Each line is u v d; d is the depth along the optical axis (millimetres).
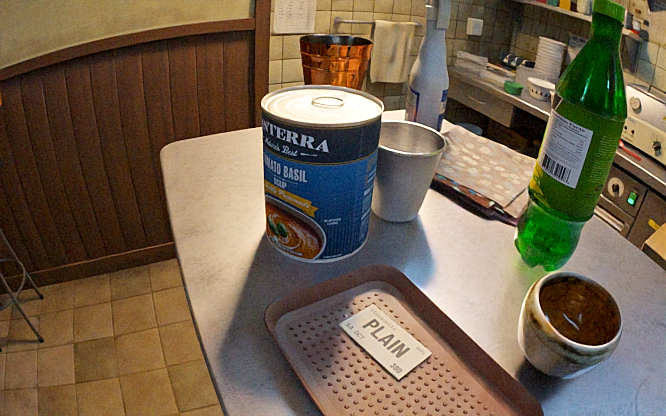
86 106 1122
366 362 215
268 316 226
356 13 1473
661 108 994
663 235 431
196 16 1181
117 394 985
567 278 219
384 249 313
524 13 1819
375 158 278
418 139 356
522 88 1446
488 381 201
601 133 215
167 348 1207
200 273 270
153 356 1162
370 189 288
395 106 1819
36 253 1238
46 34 898
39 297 1246
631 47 1225
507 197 375
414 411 185
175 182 377
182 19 1161
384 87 1735
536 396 192
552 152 248
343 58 411
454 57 1836
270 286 267
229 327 231
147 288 1444
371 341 227
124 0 1009
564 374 176
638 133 1077
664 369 189
